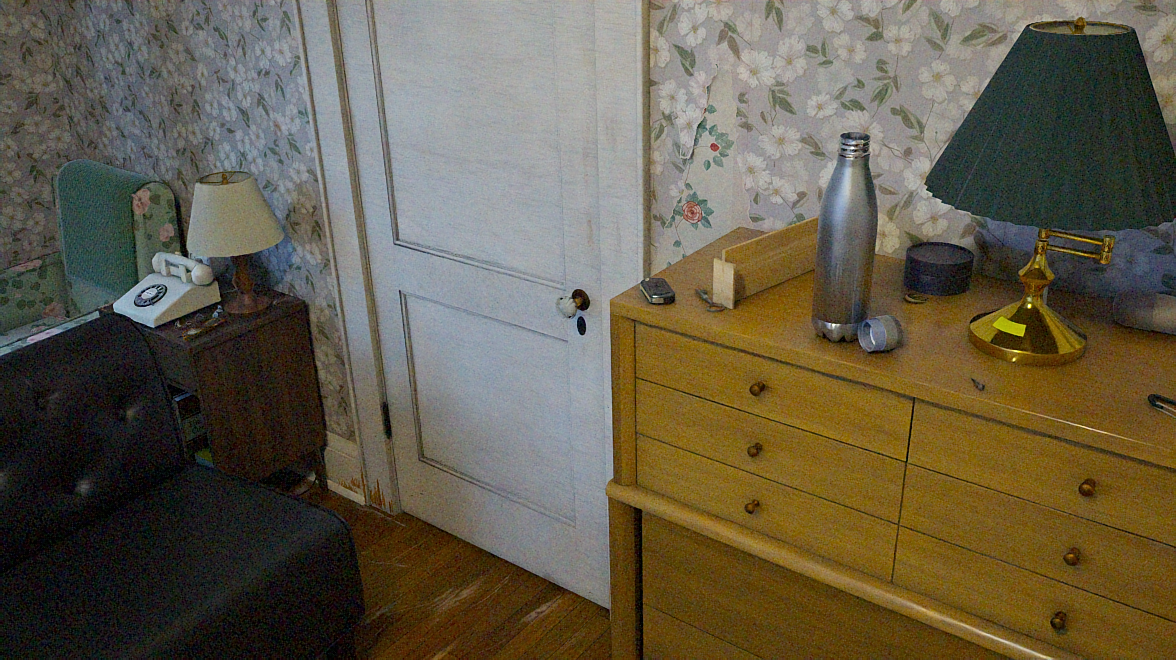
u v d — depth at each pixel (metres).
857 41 1.641
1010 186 1.201
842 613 1.509
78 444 2.130
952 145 1.310
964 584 1.379
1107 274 1.535
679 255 2.013
